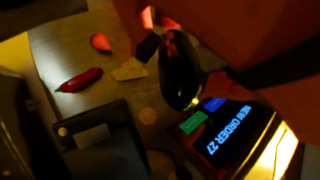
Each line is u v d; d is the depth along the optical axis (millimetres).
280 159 222
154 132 323
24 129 161
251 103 237
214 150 180
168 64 51
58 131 147
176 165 277
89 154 155
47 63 229
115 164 168
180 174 237
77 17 256
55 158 206
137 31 54
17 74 186
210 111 263
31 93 212
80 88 256
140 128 308
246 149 161
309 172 1107
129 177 175
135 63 290
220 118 234
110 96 282
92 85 267
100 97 273
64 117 239
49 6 869
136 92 308
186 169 245
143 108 309
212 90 61
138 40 57
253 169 166
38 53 220
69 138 155
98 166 158
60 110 237
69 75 248
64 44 244
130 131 181
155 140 323
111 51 260
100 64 276
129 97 300
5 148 117
